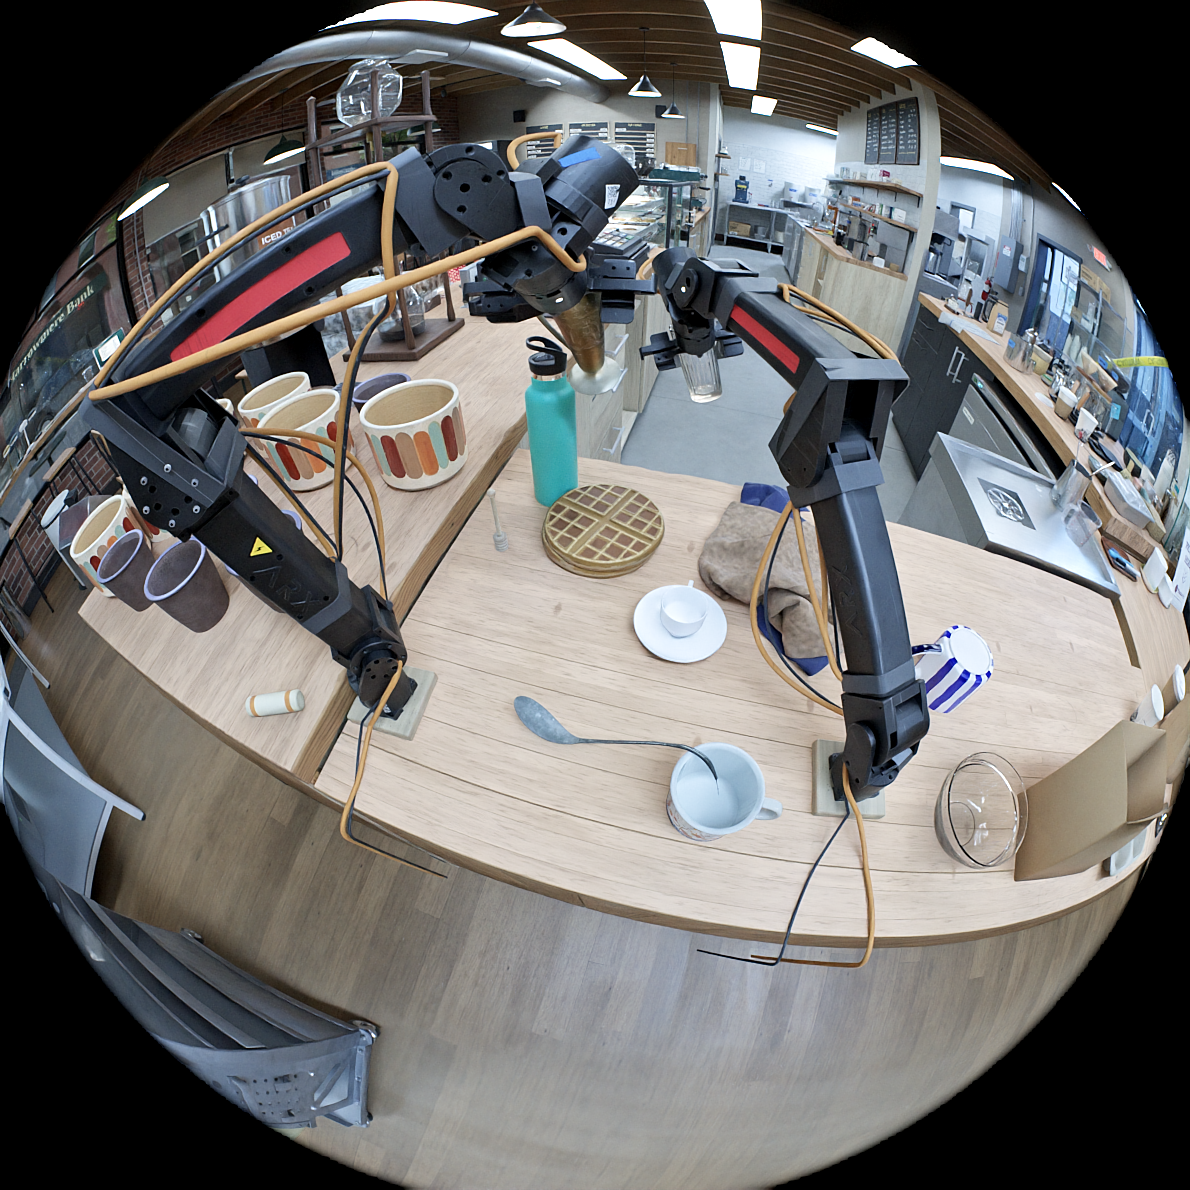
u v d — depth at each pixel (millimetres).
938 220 2519
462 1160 502
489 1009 891
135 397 169
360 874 1111
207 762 1281
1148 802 199
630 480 806
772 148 5566
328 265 196
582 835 444
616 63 3180
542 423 637
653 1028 858
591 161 215
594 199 233
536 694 549
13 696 1226
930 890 367
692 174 3435
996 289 3501
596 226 248
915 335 2198
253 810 1196
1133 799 248
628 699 544
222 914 947
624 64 3177
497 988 932
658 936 1027
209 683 489
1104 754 265
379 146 640
